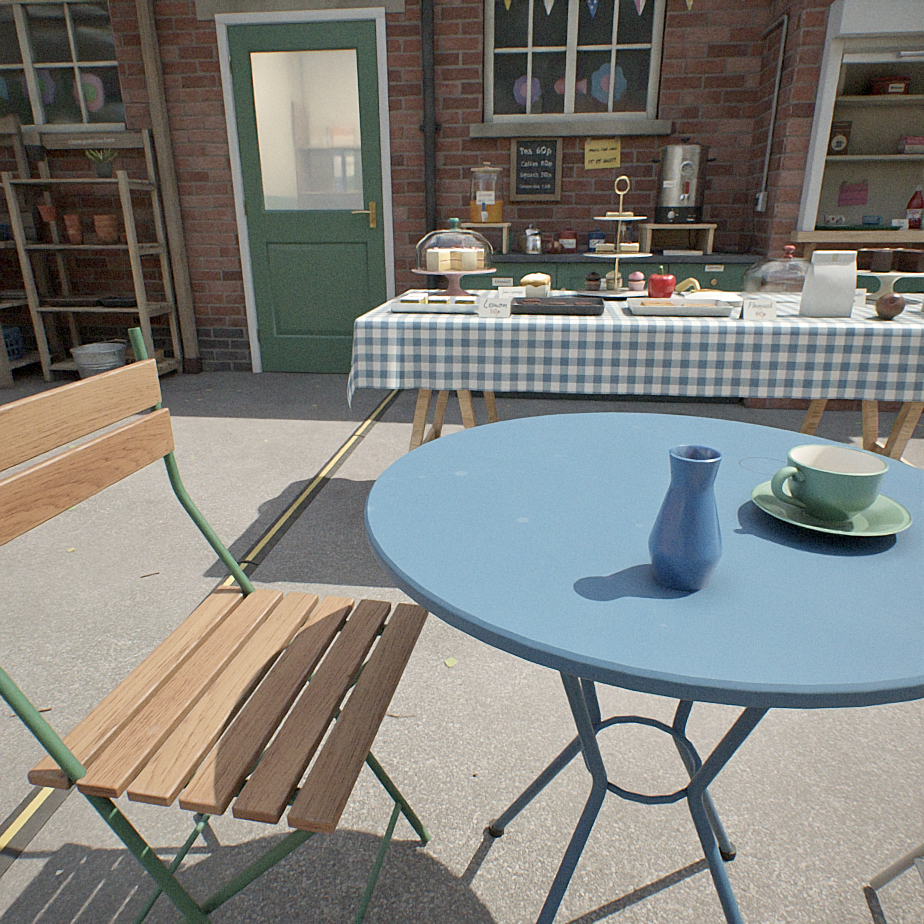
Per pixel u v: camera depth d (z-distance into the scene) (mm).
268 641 943
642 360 1835
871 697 448
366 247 4352
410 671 1620
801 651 481
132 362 4389
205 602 1039
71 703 1520
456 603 542
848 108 3754
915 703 1507
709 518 539
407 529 670
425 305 1967
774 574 583
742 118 3860
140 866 1138
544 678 1594
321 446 3198
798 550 624
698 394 1821
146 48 4019
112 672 1622
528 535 656
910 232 3302
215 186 4330
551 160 4029
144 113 4234
